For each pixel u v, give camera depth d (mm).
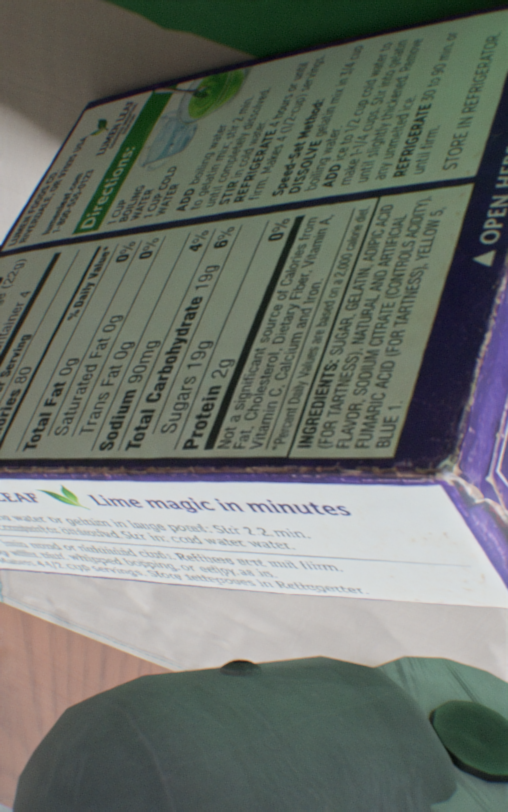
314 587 144
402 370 124
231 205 156
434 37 157
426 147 143
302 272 141
